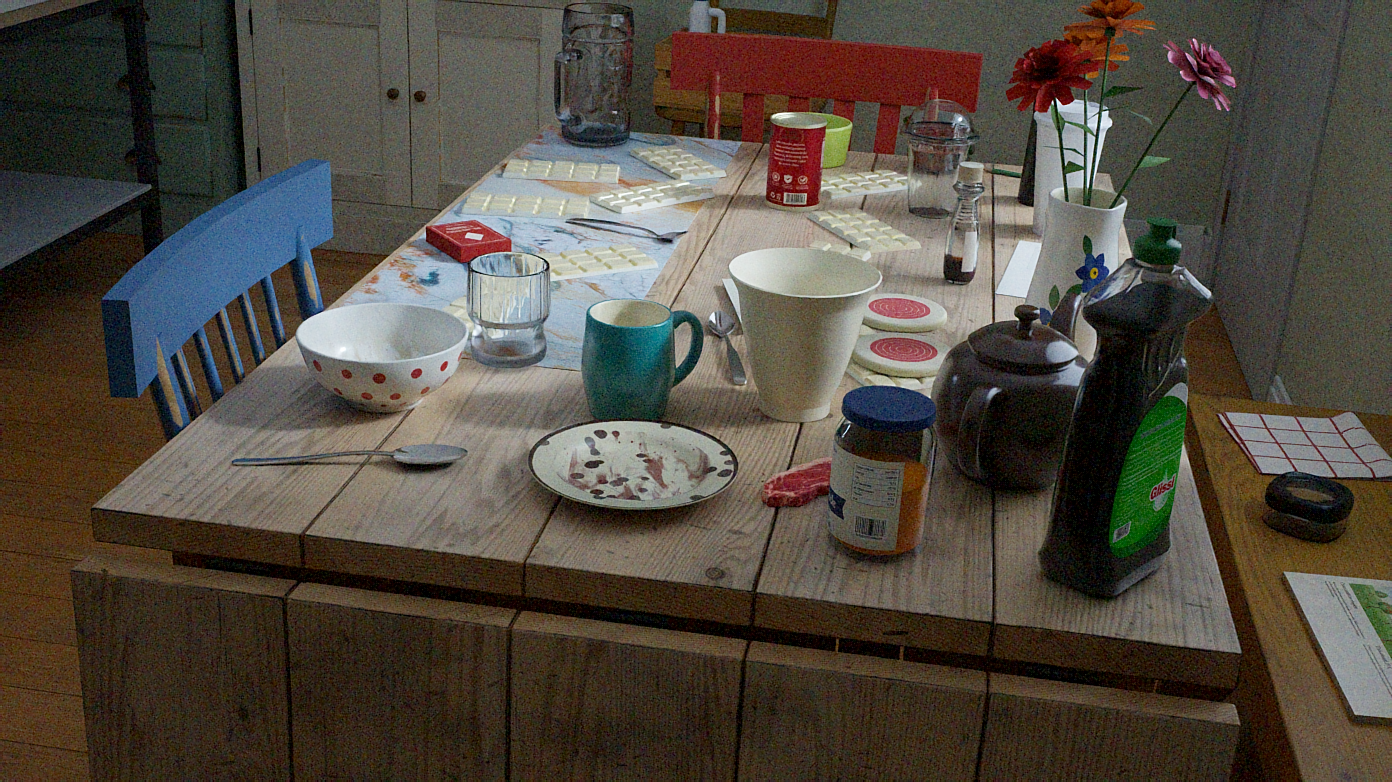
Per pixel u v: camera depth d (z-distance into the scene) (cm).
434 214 411.8
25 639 239.4
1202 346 383.6
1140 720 107.5
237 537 118.6
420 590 120.4
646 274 177.2
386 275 172.5
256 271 155.7
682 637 113.4
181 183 414.5
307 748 119.9
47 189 378.3
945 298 174.8
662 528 121.2
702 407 143.3
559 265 176.3
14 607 247.5
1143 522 114.9
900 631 112.1
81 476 290.3
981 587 115.1
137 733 122.1
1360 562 186.3
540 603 120.2
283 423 135.6
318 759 120.1
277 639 117.0
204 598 116.8
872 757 111.9
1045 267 153.4
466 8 389.9
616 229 192.5
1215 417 225.2
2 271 328.2
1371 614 173.2
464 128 402.6
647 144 232.7
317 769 120.4
